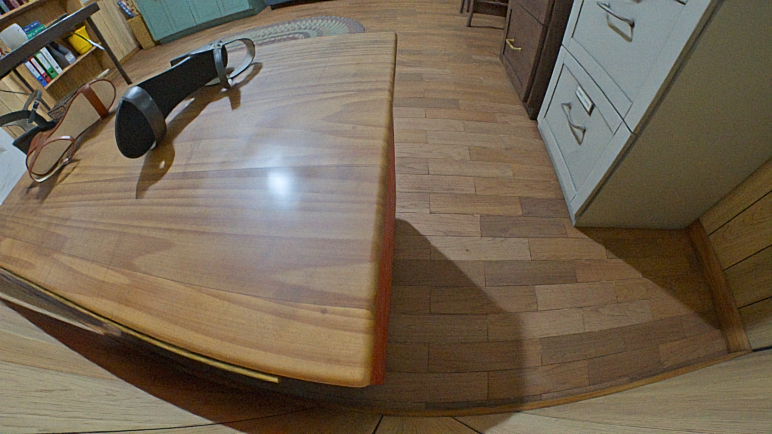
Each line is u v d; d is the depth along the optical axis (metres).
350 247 0.197
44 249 0.216
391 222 0.560
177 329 0.167
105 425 0.092
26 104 0.290
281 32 1.725
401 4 1.918
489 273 0.692
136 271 0.194
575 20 0.566
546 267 0.683
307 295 0.180
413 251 0.743
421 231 0.773
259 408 0.334
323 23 1.733
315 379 0.153
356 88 0.304
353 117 0.274
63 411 0.080
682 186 0.514
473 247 0.735
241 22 2.119
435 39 1.452
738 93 0.265
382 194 0.223
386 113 0.275
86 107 0.345
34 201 0.277
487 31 1.545
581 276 0.655
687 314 0.527
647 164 0.484
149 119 0.248
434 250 0.740
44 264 0.203
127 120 0.237
